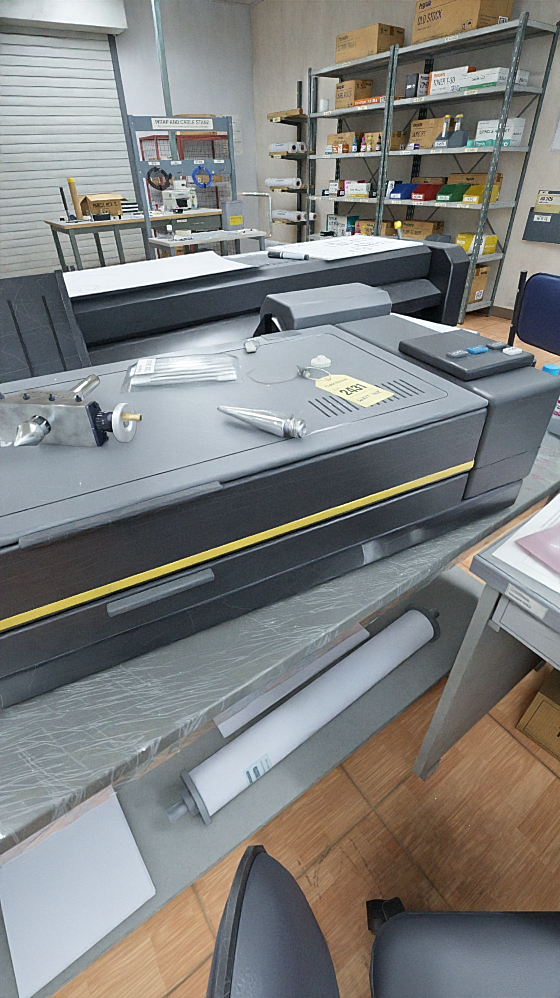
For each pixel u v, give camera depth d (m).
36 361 0.737
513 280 3.790
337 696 0.896
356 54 3.750
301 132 5.110
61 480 0.380
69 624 0.389
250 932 0.191
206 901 0.867
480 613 0.641
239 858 0.922
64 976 0.640
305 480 0.423
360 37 3.665
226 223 2.954
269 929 0.196
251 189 6.081
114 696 0.437
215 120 2.705
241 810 0.809
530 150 3.298
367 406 0.475
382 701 0.967
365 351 0.615
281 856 0.922
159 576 0.408
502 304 3.944
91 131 4.751
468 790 1.010
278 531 0.444
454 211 3.990
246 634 0.491
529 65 3.134
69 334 0.749
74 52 4.360
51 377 0.572
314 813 0.984
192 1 4.719
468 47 3.374
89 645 0.423
